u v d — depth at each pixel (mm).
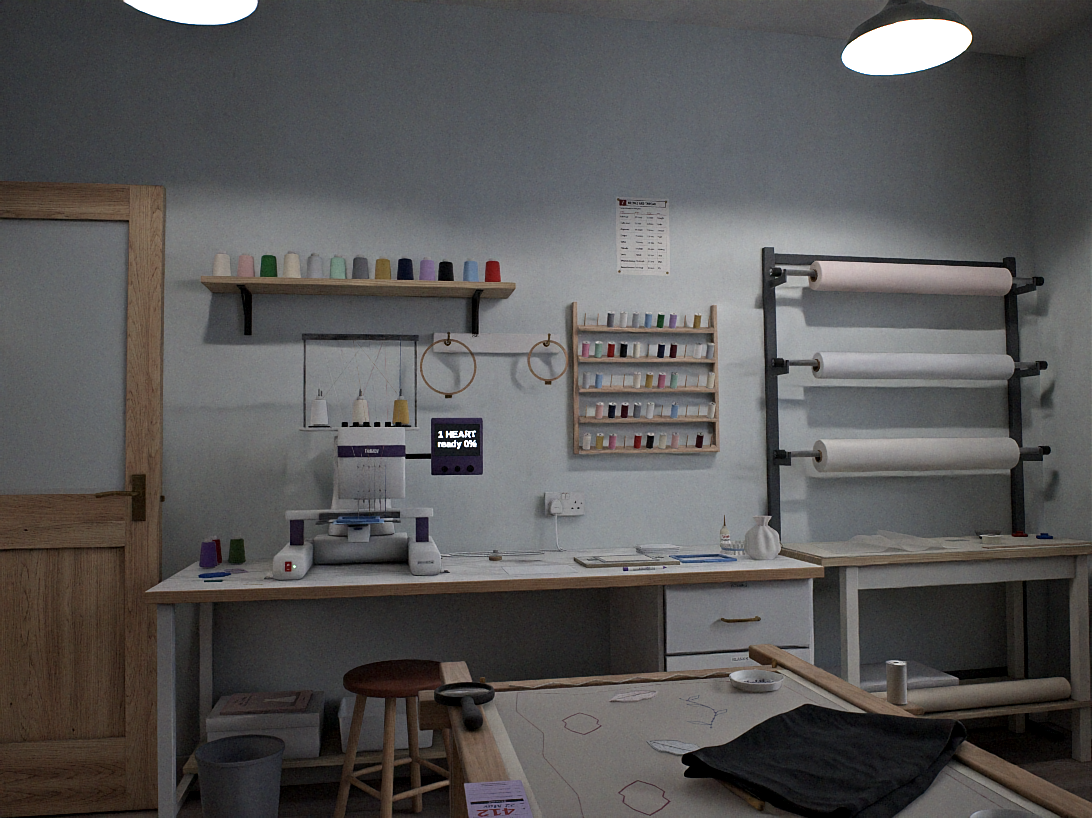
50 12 2951
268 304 3043
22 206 2755
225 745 2586
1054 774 2953
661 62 3356
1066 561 3096
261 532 3004
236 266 3029
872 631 3409
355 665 3041
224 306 3016
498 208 3211
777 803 846
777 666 1402
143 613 2767
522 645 3152
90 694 2739
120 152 2974
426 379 3133
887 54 2613
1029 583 3550
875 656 3406
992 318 3573
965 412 3529
